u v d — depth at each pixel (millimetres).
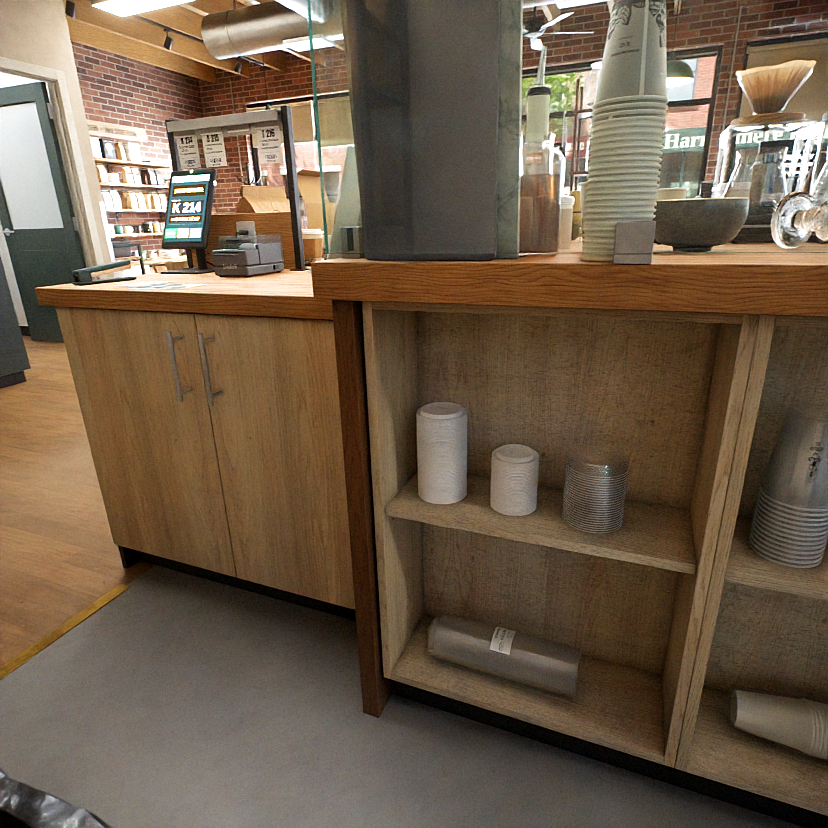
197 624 1450
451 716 1162
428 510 993
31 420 3036
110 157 6608
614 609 1099
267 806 992
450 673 1124
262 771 1056
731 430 729
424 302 796
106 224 4707
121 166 6962
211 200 1626
